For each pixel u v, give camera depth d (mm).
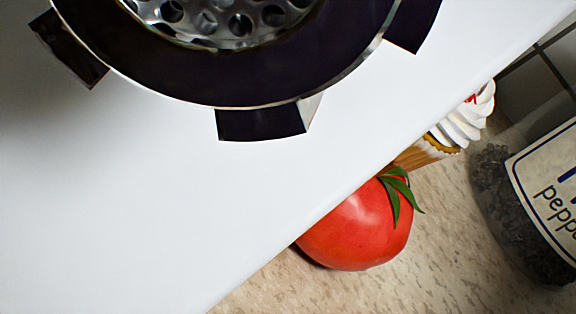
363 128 328
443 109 327
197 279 340
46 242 337
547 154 648
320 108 327
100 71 243
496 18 320
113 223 336
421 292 580
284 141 329
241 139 243
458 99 327
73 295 341
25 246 337
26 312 343
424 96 326
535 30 321
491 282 639
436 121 329
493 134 745
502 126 762
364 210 496
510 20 320
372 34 226
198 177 332
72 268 339
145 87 241
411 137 329
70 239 337
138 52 238
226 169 331
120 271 339
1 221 335
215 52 235
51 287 341
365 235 498
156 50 237
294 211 335
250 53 233
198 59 236
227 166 331
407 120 328
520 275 669
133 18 235
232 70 236
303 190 333
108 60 240
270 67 234
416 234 606
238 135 243
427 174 650
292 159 331
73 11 237
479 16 320
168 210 334
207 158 330
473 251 642
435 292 590
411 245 596
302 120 238
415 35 226
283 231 336
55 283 340
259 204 334
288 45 231
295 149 330
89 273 340
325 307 514
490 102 627
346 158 331
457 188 668
